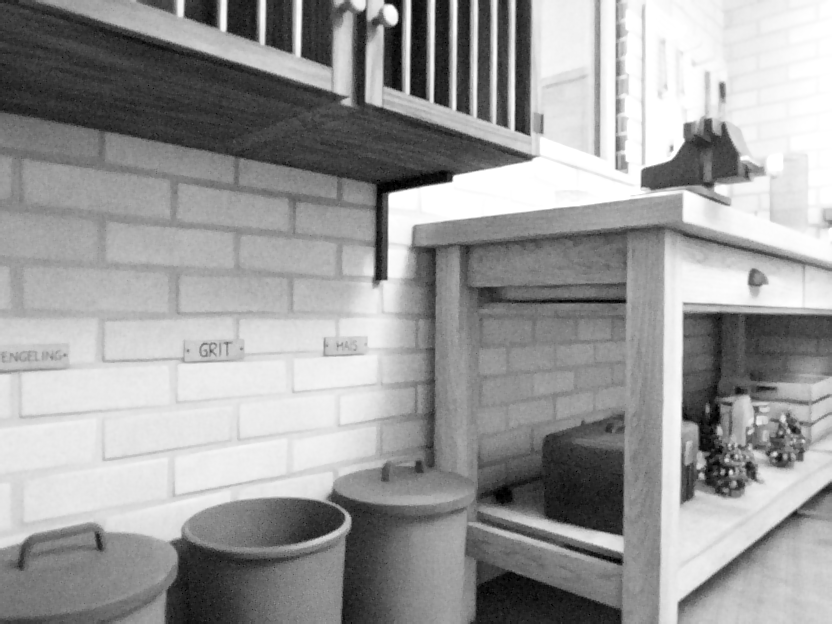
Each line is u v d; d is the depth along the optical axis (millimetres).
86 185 934
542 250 1245
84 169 932
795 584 1600
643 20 2209
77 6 574
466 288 1382
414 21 1309
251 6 953
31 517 885
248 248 1127
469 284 1375
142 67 693
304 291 1211
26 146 877
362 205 1317
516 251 1289
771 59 2646
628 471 1092
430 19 912
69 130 917
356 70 832
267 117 875
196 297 1057
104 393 954
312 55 842
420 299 1434
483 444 1602
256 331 1139
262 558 839
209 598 863
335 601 926
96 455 949
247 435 1128
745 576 1652
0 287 858
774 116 2639
